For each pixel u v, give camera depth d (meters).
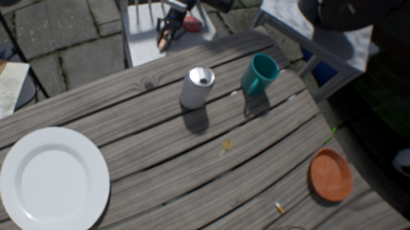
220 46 0.699
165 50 1.017
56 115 0.614
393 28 1.194
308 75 1.507
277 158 0.558
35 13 1.751
